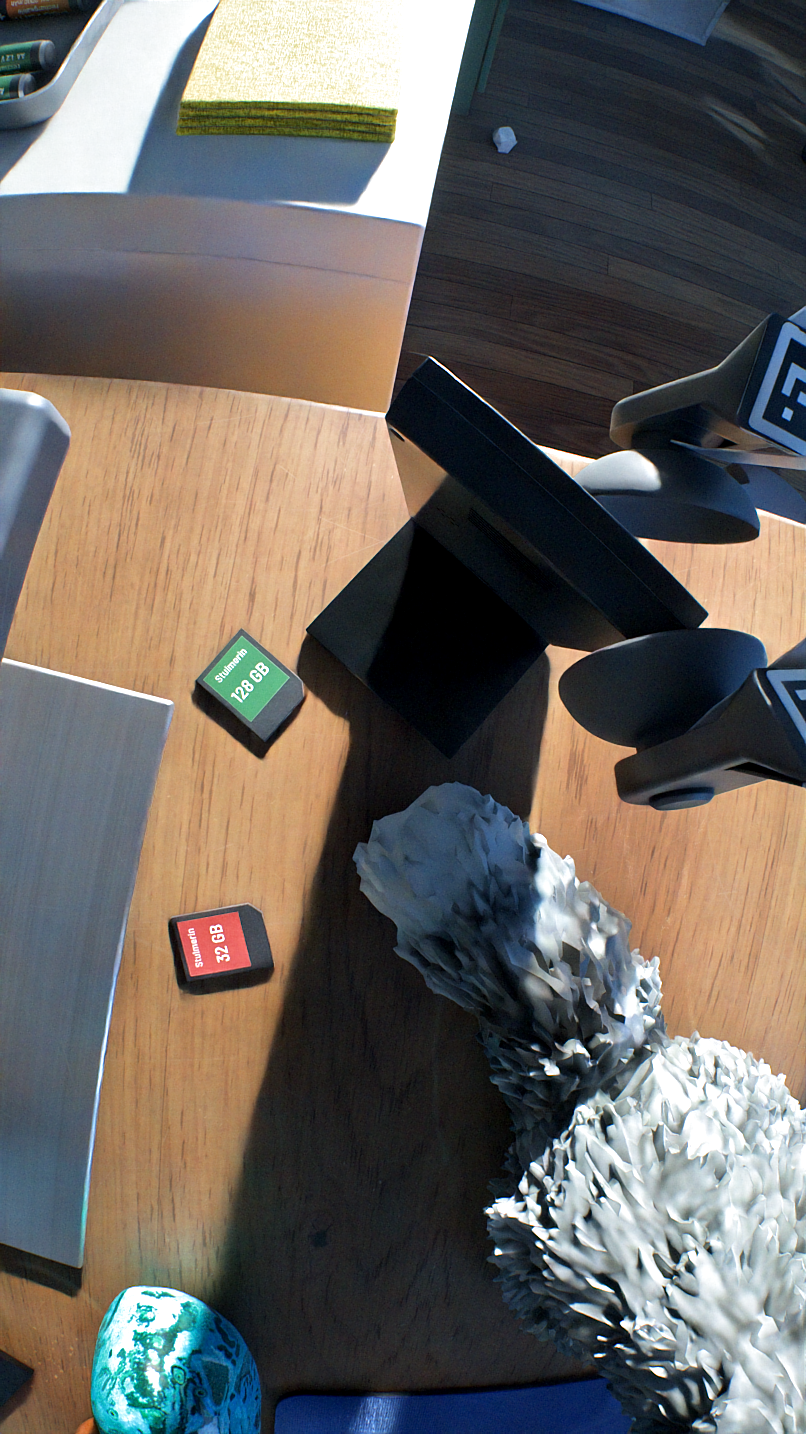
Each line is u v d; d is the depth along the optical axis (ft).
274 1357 0.703
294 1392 0.700
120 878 0.683
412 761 0.743
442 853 0.600
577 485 0.342
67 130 0.622
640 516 0.445
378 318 0.880
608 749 0.771
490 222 3.324
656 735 0.360
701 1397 0.387
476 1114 0.744
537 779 0.759
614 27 3.522
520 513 0.350
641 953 0.772
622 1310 0.458
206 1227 0.700
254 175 0.652
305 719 0.730
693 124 3.551
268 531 0.729
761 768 0.311
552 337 3.345
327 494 0.738
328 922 0.728
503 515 0.352
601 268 3.400
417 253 0.727
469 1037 0.744
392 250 0.725
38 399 0.273
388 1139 0.730
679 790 0.348
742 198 3.566
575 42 3.466
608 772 0.770
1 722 0.670
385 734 0.740
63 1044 0.669
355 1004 0.730
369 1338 0.720
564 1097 0.602
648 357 3.414
